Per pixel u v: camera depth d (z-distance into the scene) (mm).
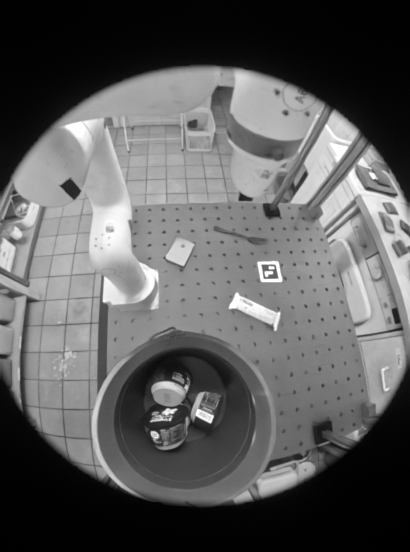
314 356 574
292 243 704
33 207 1469
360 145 460
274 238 704
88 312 1396
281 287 641
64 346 1300
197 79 100
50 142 140
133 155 1969
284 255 683
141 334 555
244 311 588
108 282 520
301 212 759
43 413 1131
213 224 701
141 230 668
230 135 169
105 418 303
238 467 308
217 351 365
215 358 430
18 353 1105
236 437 382
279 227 723
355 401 535
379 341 768
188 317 583
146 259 633
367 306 850
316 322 611
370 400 787
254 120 140
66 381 1225
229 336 574
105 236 334
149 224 678
